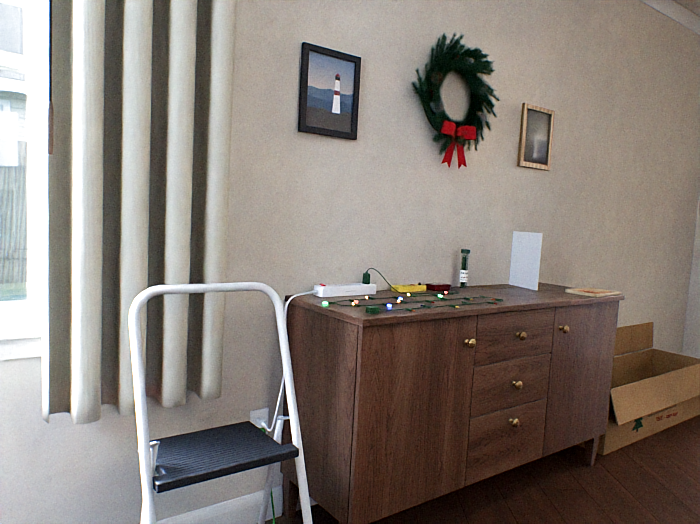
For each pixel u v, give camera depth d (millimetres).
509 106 2480
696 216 3809
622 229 3211
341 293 1912
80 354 1342
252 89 1723
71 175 1358
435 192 2256
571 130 2793
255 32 1709
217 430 1513
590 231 3003
